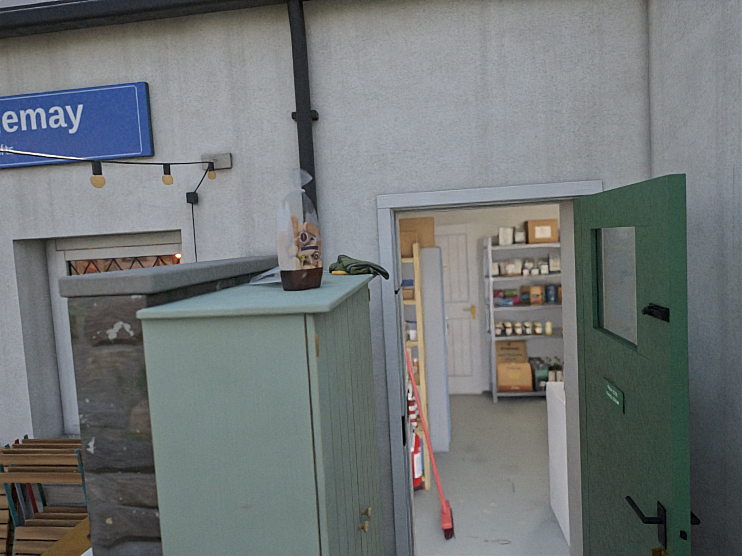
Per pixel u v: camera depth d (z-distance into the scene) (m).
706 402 1.664
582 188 2.017
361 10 2.090
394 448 2.201
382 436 2.221
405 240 3.411
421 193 2.101
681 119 1.736
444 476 3.649
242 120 2.191
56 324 2.606
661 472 1.342
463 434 4.396
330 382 1.128
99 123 2.244
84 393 1.112
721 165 1.514
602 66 1.987
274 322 1.011
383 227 2.132
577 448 2.316
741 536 1.505
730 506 1.555
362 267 1.739
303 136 2.073
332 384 1.149
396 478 2.211
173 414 1.056
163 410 1.058
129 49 2.232
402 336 2.221
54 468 2.205
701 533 1.738
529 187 2.043
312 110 2.088
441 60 2.064
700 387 1.697
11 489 2.330
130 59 2.235
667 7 1.795
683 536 1.280
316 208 2.116
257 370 1.024
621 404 1.600
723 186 1.510
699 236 1.657
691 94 1.663
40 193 2.341
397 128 2.108
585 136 2.016
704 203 1.617
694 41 1.630
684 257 1.235
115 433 1.110
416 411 3.731
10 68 2.312
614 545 1.743
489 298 5.126
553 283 5.419
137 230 2.294
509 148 2.057
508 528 2.963
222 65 2.183
